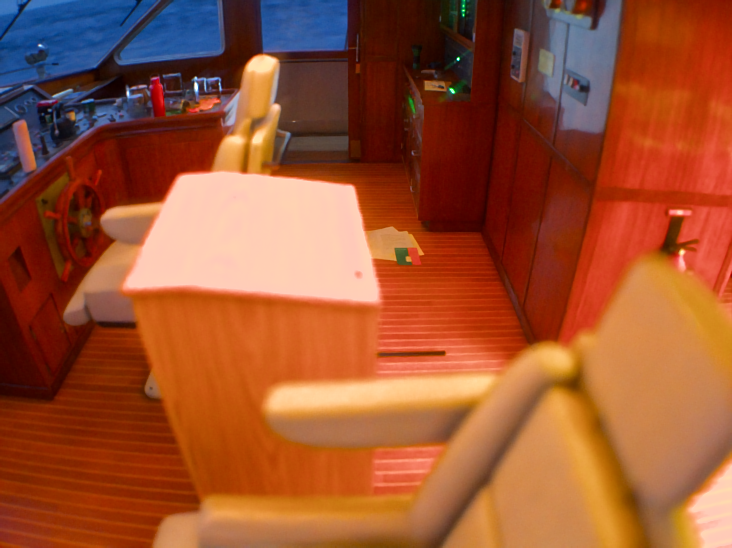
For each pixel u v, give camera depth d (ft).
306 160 15.250
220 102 9.647
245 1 12.441
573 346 2.524
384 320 8.784
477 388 2.921
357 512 3.189
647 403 1.531
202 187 4.177
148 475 5.995
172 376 3.399
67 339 7.539
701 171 5.660
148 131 8.741
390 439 3.024
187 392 3.493
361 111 14.217
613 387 1.747
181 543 3.343
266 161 5.658
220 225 3.633
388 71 13.613
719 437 1.233
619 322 1.796
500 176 9.872
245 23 12.772
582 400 2.237
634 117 5.314
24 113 9.212
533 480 2.145
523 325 8.507
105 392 7.190
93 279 5.728
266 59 5.292
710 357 1.310
